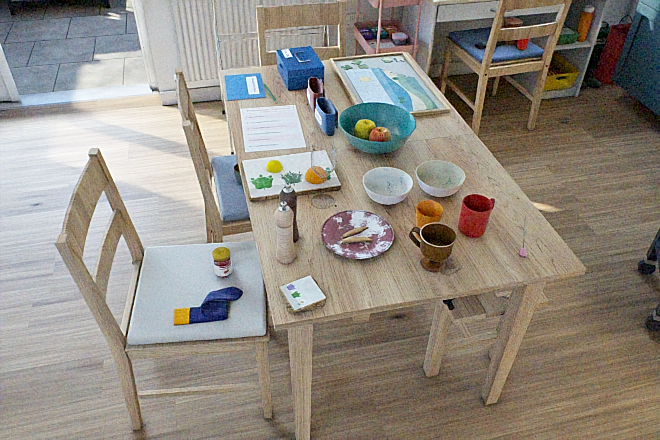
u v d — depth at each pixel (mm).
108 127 3485
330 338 2290
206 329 1717
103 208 2895
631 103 3784
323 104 2096
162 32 3413
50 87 3865
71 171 3134
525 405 2070
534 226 1677
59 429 1979
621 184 3098
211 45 3426
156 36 3420
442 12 3208
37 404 2052
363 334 2307
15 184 3039
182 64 3463
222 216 2133
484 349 2257
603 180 3125
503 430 1995
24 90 3829
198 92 3692
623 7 4060
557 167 3214
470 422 2017
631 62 3584
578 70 3745
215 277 1881
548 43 3192
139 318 1746
